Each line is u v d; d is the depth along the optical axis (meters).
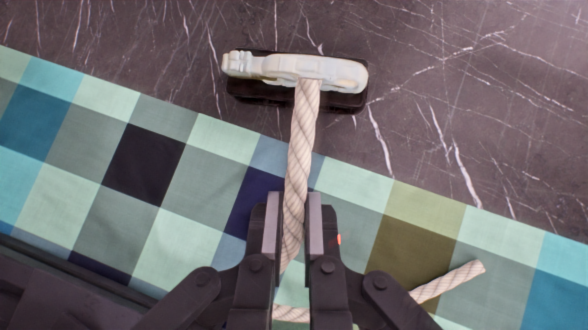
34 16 0.354
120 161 0.320
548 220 0.279
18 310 0.258
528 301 0.271
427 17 0.316
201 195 0.308
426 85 0.306
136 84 0.331
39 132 0.332
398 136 0.301
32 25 0.352
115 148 0.323
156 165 0.316
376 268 0.285
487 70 0.303
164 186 0.312
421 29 0.315
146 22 0.341
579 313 0.267
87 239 0.311
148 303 0.282
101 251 0.308
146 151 0.320
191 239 0.302
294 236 0.175
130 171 0.318
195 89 0.325
